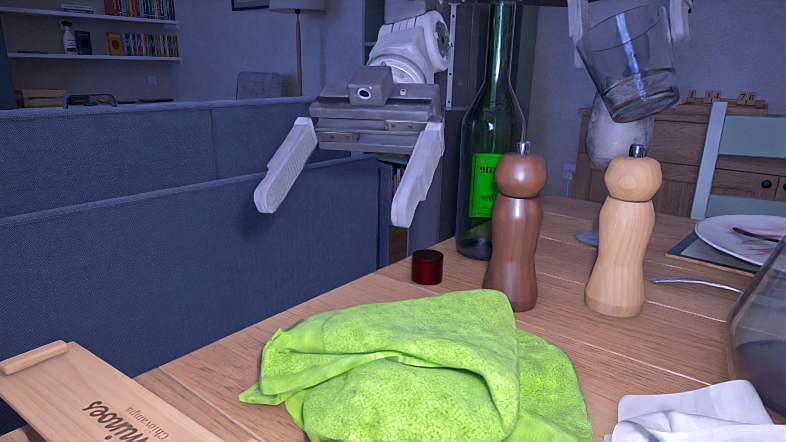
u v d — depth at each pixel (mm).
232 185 1497
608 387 389
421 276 561
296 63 3959
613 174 477
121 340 1324
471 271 604
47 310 1172
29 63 4174
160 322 1399
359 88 443
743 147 1048
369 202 1992
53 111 1239
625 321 491
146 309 1361
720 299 543
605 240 495
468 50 1149
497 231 496
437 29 549
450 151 1207
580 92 2693
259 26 4129
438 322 361
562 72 2728
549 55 2751
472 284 568
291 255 1726
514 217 480
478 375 329
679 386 392
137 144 1385
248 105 1642
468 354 296
